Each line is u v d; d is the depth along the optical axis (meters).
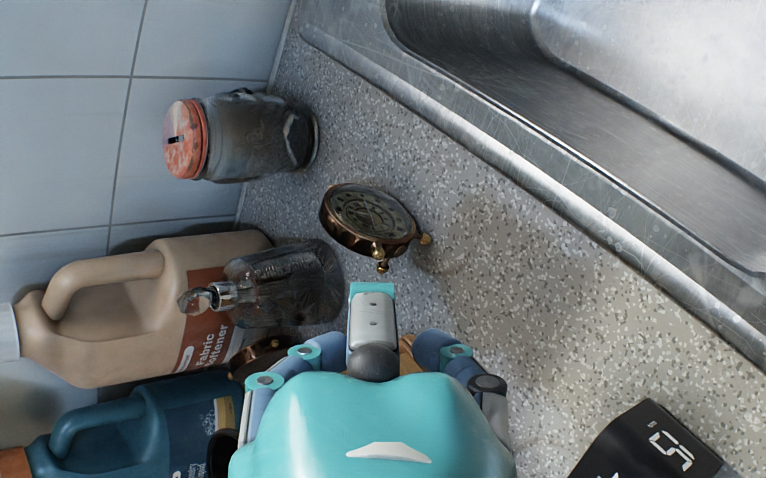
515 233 0.414
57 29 0.455
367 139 0.513
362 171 0.521
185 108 0.485
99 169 0.551
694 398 0.326
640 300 0.350
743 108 0.442
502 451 0.176
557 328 0.395
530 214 0.403
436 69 0.449
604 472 0.306
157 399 0.643
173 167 0.507
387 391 0.173
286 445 0.159
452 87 0.439
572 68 0.556
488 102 0.417
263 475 0.160
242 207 0.669
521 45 0.568
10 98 0.459
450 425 0.164
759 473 0.295
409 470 0.151
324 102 0.550
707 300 0.315
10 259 0.536
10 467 0.548
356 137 0.522
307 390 0.171
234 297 0.509
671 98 0.489
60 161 0.521
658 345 0.343
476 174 0.433
